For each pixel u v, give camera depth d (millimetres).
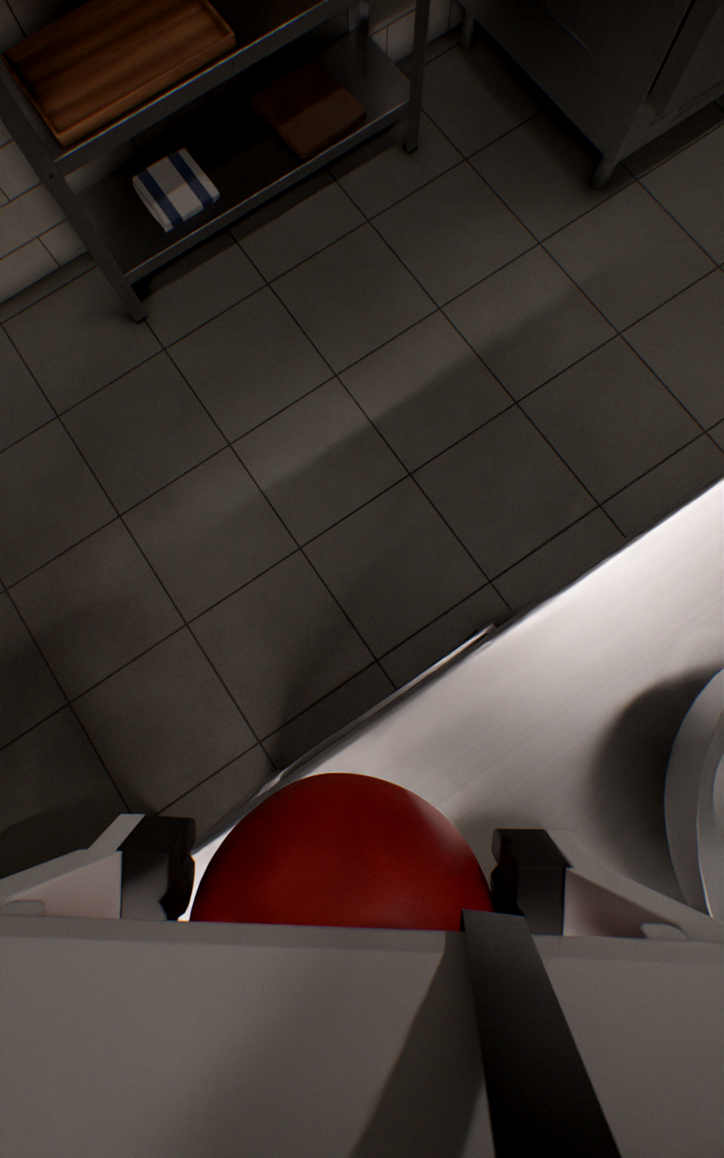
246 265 1392
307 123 1271
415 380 1316
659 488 1244
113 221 1268
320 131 1266
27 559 1276
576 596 315
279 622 1225
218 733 1187
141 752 1187
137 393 1341
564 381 1300
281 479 1285
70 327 1381
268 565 1250
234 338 1357
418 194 1408
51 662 1231
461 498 1259
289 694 1196
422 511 1257
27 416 1342
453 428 1290
